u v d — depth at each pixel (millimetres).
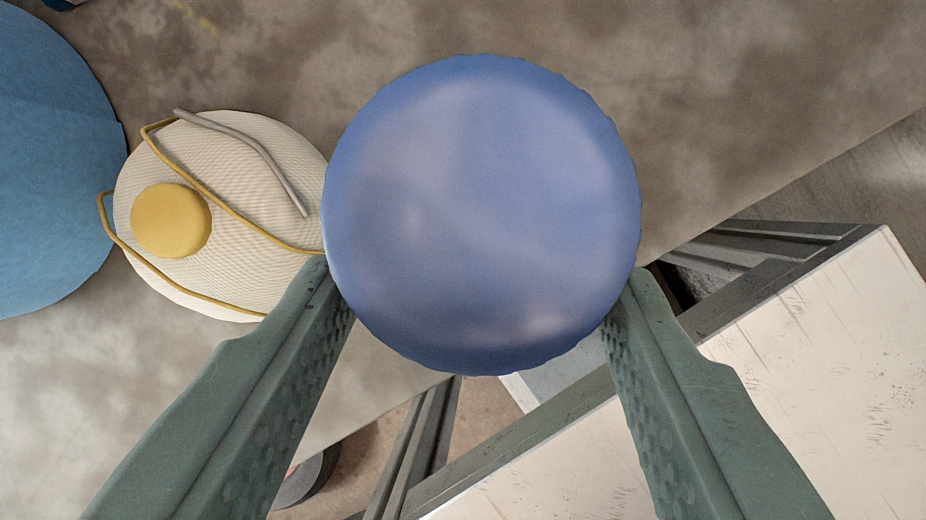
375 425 1219
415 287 87
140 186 203
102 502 53
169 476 55
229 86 250
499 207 85
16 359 274
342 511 1250
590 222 84
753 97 235
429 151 85
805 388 260
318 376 88
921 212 346
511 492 277
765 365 260
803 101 234
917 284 251
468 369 88
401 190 86
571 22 236
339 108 248
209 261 204
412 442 417
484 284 87
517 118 83
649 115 239
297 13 244
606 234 84
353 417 266
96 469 279
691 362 75
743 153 238
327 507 1252
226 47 248
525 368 88
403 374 261
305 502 1254
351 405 265
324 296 92
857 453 262
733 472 57
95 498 53
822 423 262
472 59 82
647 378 77
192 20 247
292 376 76
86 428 276
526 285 86
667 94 237
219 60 249
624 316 90
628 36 235
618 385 90
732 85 235
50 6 242
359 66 245
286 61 247
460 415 1203
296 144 235
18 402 277
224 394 67
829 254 258
